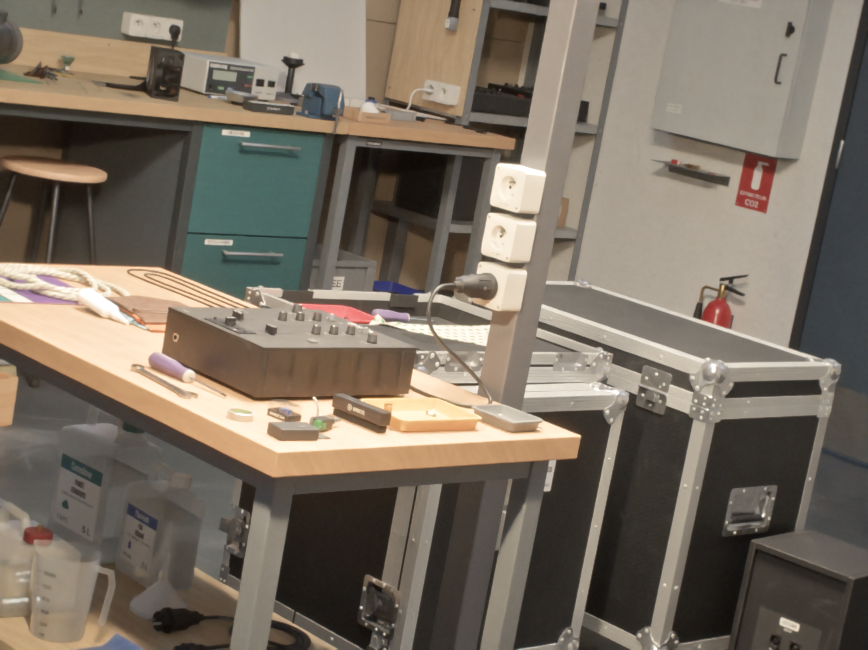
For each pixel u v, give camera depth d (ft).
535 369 12.869
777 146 23.294
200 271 20.842
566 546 13.136
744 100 23.634
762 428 13.784
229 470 9.611
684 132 24.290
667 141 25.116
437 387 11.171
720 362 13.296
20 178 22.101
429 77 24.396
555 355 12.966
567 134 10.998
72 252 21.921
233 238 21.027
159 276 13.012
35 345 10.639
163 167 20.695
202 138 20.419
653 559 13.652
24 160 20.108
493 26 26.412
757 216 24.105
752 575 13.815
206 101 21.033
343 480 9.662
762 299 24.053
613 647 15.094
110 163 21.389
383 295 14.074
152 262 20.840
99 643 11.292
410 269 26.533
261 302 13.108
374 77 25.231
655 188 25.258
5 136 21.835
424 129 22.450
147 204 20.901
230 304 12.458
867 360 22.994
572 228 26.197
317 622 12.861
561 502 12.983
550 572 13.093
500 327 11.190
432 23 24.356
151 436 18.748
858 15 23.064
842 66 23.222
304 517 12.953
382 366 10.557
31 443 17.779
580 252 26.183
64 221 22.034
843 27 23.212
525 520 10.636
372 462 9.601
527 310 11.149
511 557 10.677
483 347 12.827
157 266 20.776
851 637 13.463
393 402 10.345
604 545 13.974
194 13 22.743
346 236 25.606
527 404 12.501
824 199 23.404
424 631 12.404
